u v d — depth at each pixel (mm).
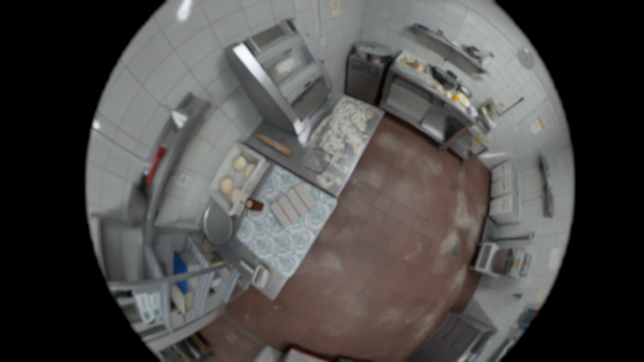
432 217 1518
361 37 1286
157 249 354
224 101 571
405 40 1015
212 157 693
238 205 714
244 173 819
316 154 845
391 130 1879
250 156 851
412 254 1409
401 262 1392
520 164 862
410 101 1493
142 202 204
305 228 728
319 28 715
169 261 455
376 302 1258
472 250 1307
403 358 802
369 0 630
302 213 730
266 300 1284
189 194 603
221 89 503
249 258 681
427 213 1537
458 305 1037
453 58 805
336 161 828
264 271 627
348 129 889
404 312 1169
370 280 1353
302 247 698
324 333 1133
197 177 631
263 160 750
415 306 1178
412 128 1892
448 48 732
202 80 365
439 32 570
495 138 1147
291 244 705
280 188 793
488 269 821
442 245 1401
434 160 1735
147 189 251
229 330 1027
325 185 791
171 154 286
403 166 1720
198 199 691
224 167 776
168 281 212
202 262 569
